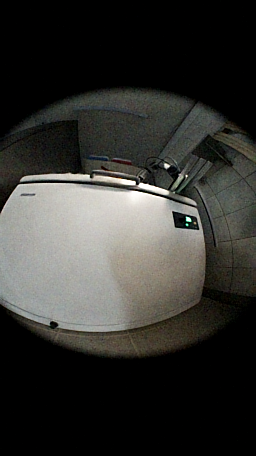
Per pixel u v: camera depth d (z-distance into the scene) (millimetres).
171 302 223
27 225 198
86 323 121
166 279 262
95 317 145
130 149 1193
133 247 279
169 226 351
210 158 334
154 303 212
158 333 108
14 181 232
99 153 1268
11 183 215
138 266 259
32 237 193
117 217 303
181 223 373
